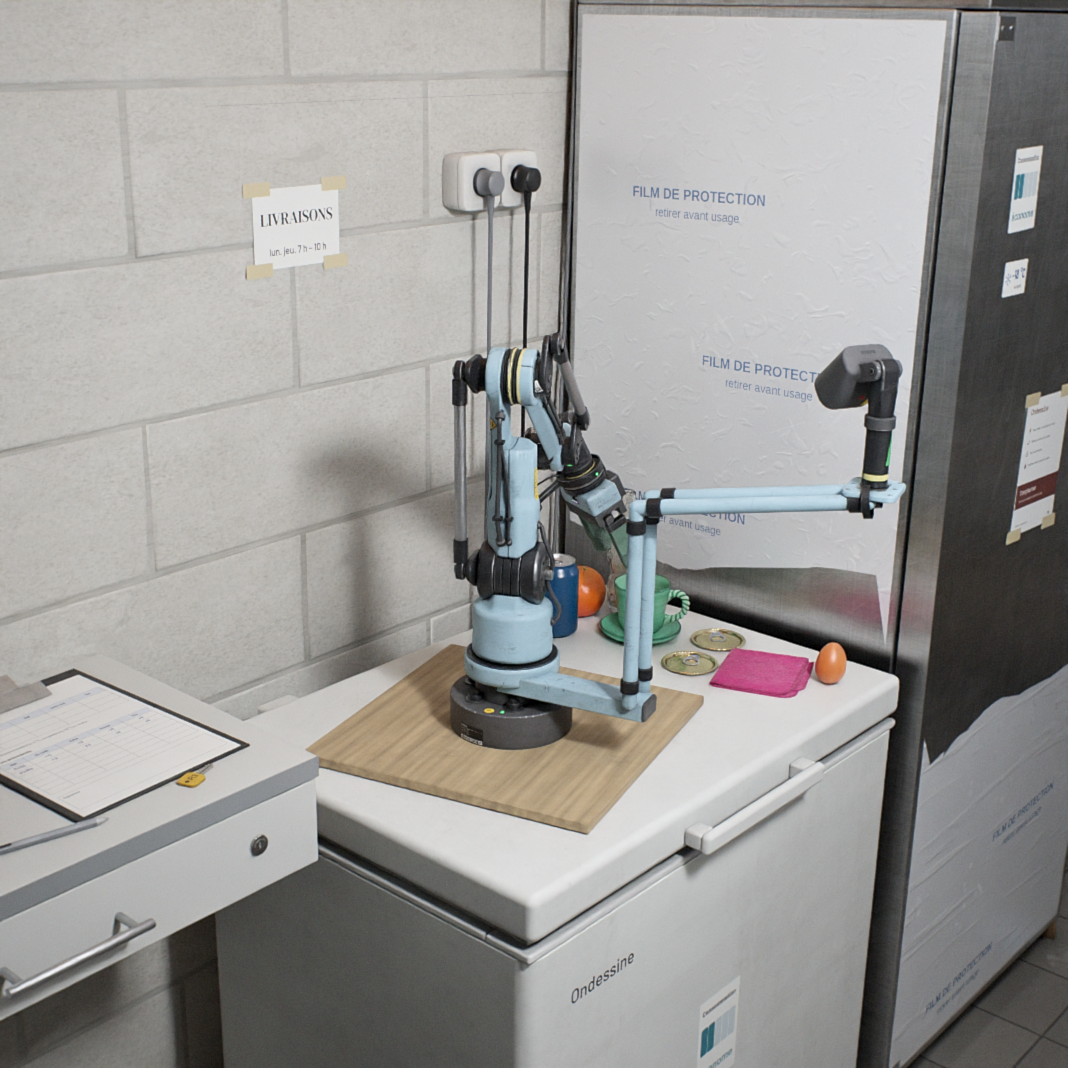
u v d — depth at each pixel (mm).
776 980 2107
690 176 2263
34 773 1647
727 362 2296
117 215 1843
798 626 2324
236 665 2148
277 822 1682
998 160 1999
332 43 2030
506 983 1674
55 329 1813
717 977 1974
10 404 1790
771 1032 2132
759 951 2048
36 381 1810
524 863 1686
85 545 1915
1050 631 2534
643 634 1843
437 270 2273
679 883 1846
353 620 2305
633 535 1761
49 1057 2054
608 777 1846
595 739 1942
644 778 1878
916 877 2335
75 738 1727
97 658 1948
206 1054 2278
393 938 1792
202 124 1904
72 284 1817
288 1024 1987
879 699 2144
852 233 2109
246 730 1761
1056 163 2138
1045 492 2376
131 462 1939
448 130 2226
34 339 1795
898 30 1996
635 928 1792
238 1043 2082
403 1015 1815
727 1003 2010
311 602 2231
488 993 1699
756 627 2377
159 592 2018
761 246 2210
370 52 2083
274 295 2052
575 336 2481
